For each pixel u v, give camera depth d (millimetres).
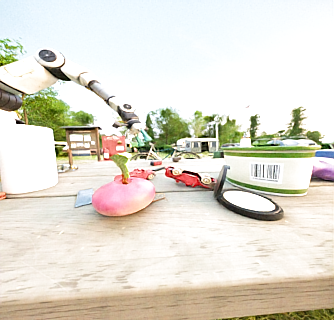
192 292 64
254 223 114
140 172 260
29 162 211
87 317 62
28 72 338
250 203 140
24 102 3019
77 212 141
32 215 137
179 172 222
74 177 324
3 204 167
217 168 416
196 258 79
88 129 3486
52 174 246
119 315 63
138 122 403
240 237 97
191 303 65
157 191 208
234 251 84
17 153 202
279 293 67
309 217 122
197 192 197
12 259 81
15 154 200
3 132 194
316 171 237
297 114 39160
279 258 78
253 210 124
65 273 71
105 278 68
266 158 175
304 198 166
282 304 68
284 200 161
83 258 81
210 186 200
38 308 60
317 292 69
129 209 116
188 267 73
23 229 112
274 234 99
